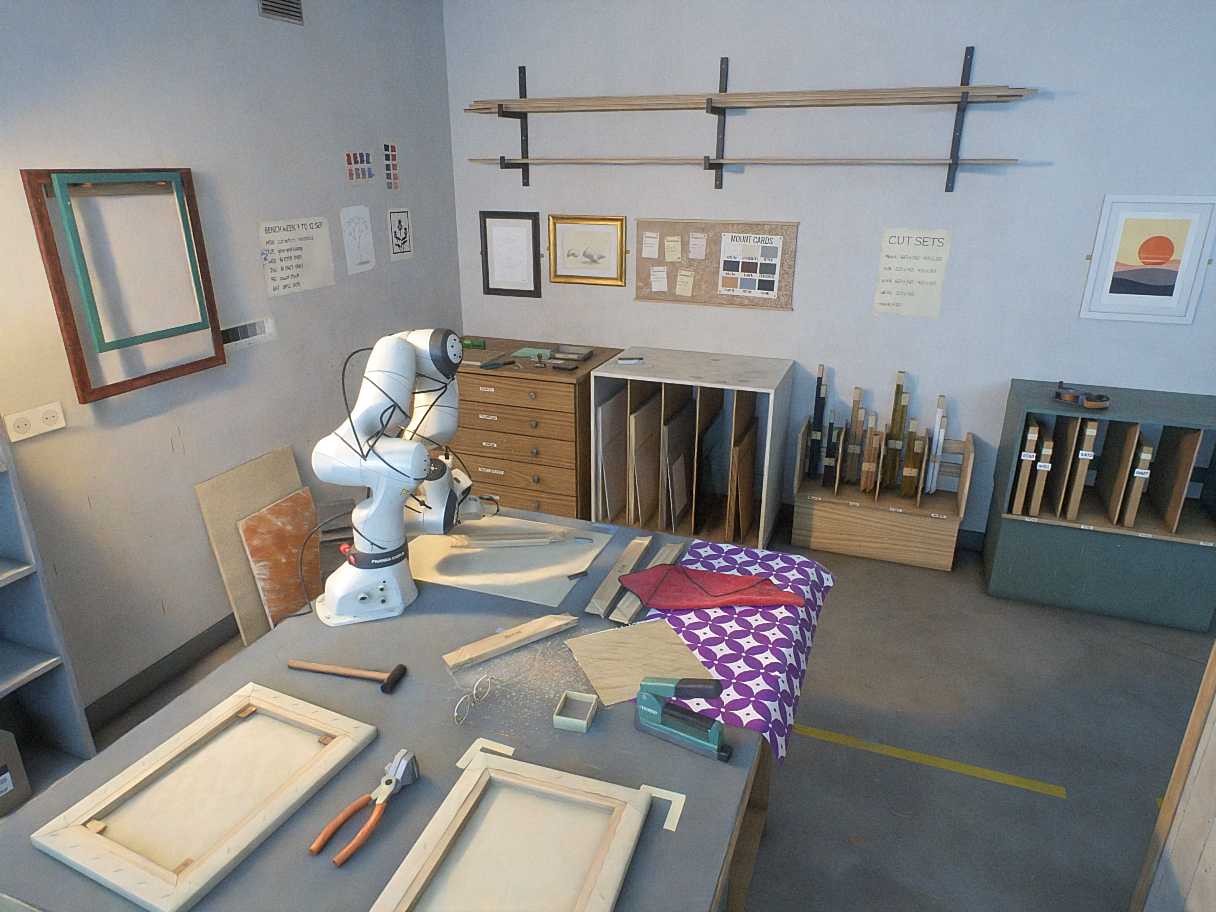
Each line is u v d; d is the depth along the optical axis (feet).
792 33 11.550
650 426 13.363
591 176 13.332
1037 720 9.060
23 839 3.811
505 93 13.395
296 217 10.778
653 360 13.036
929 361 12.362
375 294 12.587
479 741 4.458
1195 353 11.059
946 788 8.073
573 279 14.004
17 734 8.037
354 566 5.653
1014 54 10.678
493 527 7.060
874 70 11.330
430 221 13.749
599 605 5.719
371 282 12.456
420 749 4.399
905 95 10.720
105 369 8.463
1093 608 11.194
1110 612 11.128
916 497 12.632
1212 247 10.593
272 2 9.894
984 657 10.212
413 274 13.479
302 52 10.500
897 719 9.073
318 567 11.477
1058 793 8.010
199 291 9.185
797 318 12.877
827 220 12.220
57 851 3.675
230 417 10.147
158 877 3.541
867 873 7.107
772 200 12.414
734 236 12.764
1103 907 6.786
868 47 11.264
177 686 9.622
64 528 8.262
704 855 3.729
